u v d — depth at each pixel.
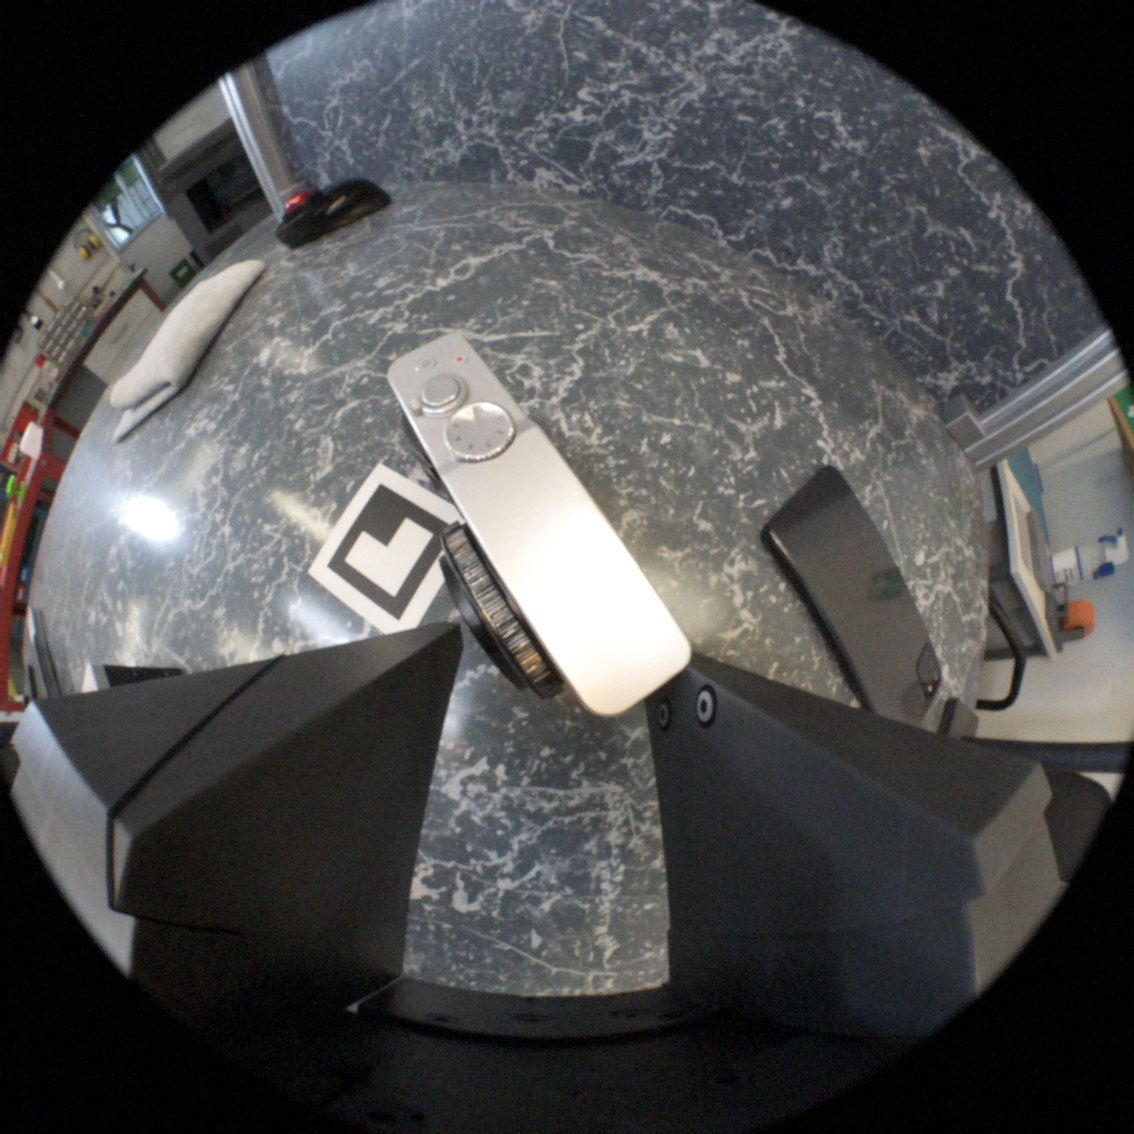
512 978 0.095
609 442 0.155
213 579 0.129
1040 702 0.243
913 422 0.187
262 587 0.131
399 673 0.050
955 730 0.121
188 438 0.146
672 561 0.145
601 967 0.099
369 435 0.150
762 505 0.154
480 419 0.078
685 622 0.140
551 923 0.106
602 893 0.112
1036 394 0.085
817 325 0.198
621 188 0.203
